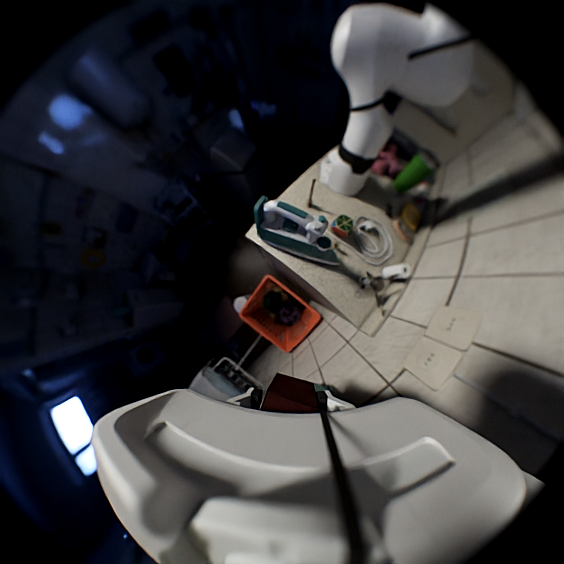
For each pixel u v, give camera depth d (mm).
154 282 1384
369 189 237
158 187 686
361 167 149
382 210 240
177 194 949
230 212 1226
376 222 253
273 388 82
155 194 717
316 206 287
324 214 286
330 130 630
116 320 622
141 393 951
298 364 490
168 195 544
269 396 74
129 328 714
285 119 713
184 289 1464
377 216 248
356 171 166
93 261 509
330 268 302
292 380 105
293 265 320
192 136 470
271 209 189
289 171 1029
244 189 759
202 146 630
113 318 600
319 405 72
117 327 597
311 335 610
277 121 869
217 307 1369
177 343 1640
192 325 1499
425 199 151
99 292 554
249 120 448
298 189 289
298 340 622
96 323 411
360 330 294
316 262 302
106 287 663
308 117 562
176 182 517
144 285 1166
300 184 285
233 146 401
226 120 481
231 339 1384
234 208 1211
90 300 425
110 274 783
